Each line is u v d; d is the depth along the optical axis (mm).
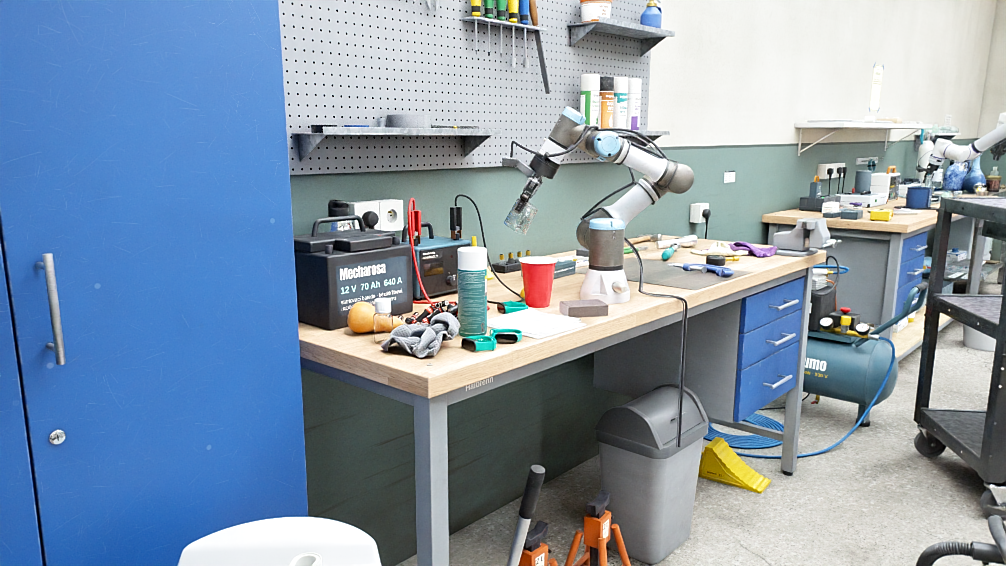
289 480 1477
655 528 2310
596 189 2868
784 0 3885
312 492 2055
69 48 1092
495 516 2632
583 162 2742
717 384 2534
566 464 2974
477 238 2407
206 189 1269
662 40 2860
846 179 5000
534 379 2739
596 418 3094
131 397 1224
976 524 2612
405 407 2272
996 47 7564
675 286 2126
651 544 2326
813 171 4536
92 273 1154
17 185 1067
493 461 2626
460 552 2407
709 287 2122
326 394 2043
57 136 1095
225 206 1298
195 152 1247
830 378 3403
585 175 2801
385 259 1726
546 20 2478
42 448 1138
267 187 1353
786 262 2541
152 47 1175
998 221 2562
